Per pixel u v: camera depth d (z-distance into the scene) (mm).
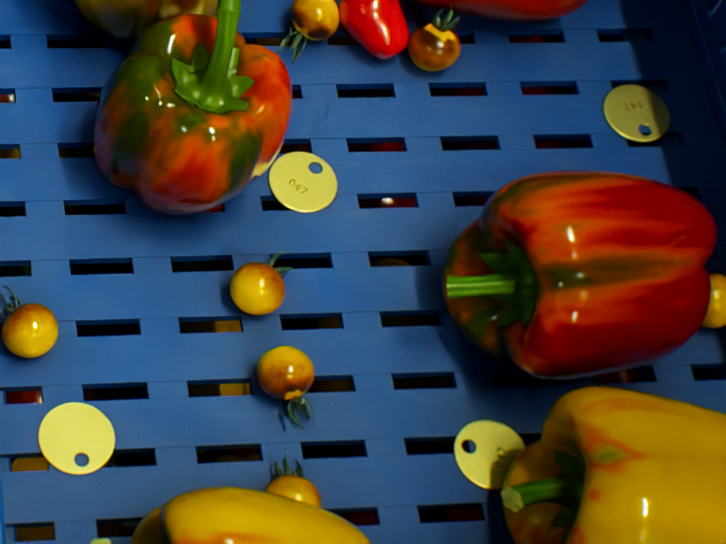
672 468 774
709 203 945
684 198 855
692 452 784
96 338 867
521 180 845
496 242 856
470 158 941
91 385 857
